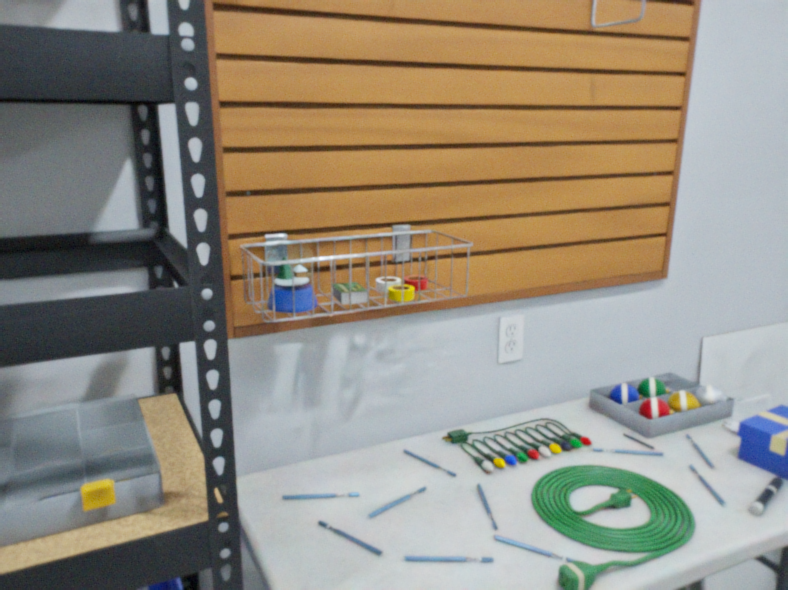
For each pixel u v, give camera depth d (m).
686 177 1.694
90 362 1.167
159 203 1.143
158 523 0.837
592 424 1.537
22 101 1.021
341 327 1.366
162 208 1.147
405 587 1.006
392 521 1.167
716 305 1.865
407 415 1.493
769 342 1.999
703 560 1.081
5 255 1.060
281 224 1.238
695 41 1.568
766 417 1.389
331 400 1.397
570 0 1.396
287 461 1.386
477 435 1.481
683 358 1.858
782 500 1.242
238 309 1.241
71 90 0.659
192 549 0.836
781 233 1.912
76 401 1.173
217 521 0.839
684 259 1.764
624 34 1.496
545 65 1.407
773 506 1.222
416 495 1.247
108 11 1.052
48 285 1.109
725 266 1.842
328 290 1.312
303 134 1.215
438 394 1.517
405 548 1.095
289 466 1.348
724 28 1.627
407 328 1.437
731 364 1.941
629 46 1.492
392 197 1.325
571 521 1.157
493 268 1.476
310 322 1.309
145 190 1.128
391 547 1.098
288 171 1.220
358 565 1.054
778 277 1.954
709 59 1.631
